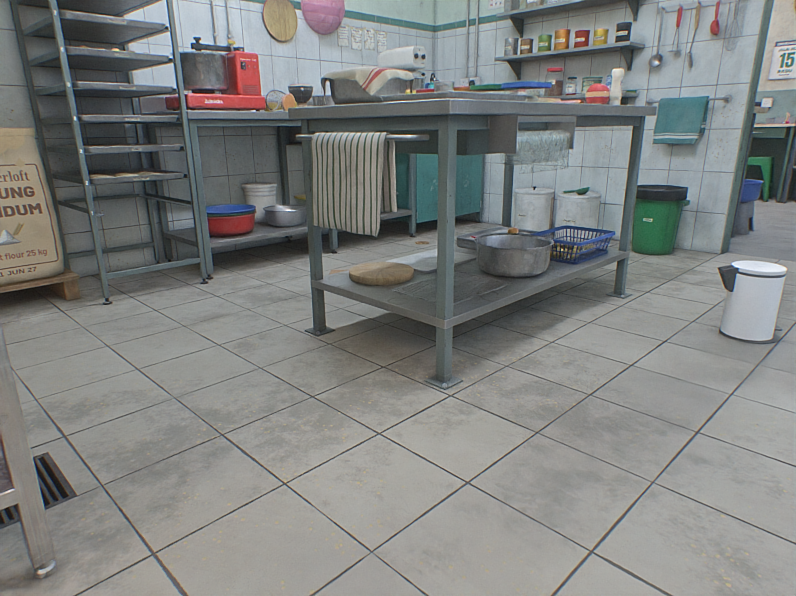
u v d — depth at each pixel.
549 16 3.868
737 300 2.032
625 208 2.493
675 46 3.350
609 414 1.544
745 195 3.937
